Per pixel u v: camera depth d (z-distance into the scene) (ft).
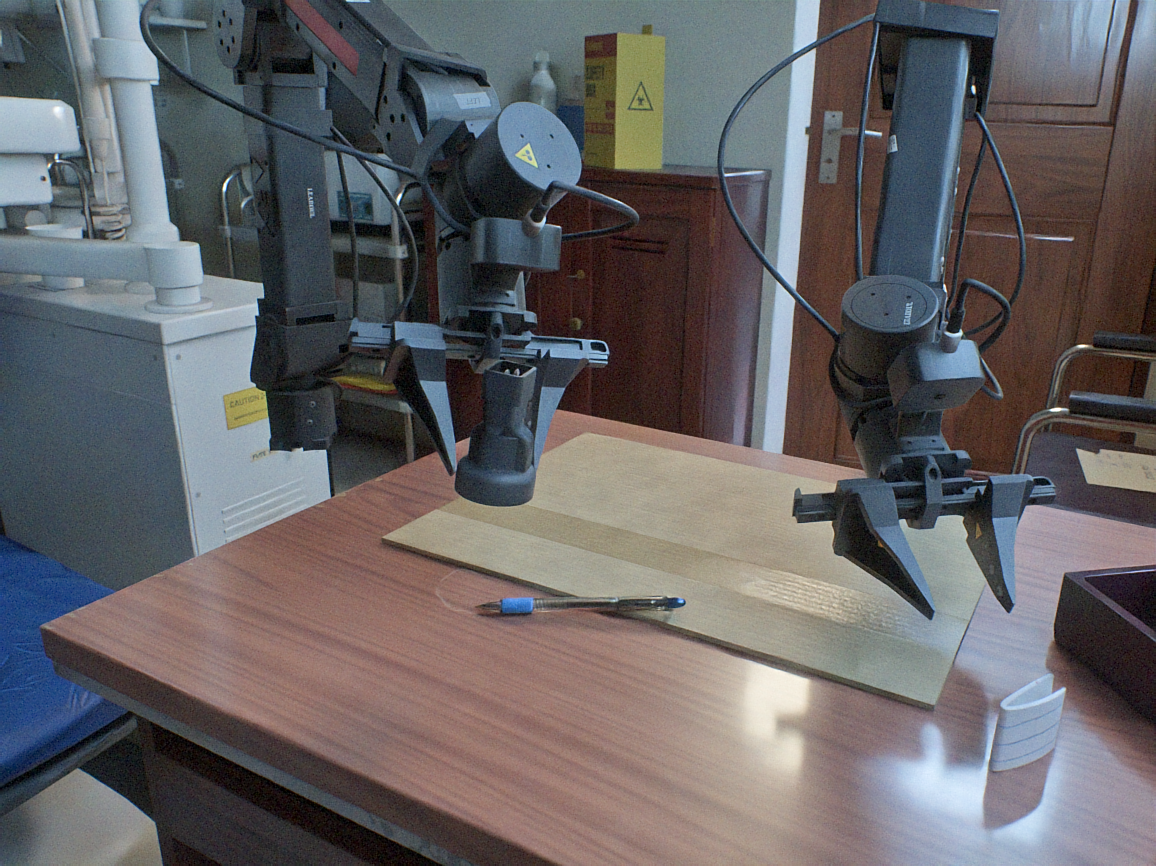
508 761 1.572
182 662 1.821
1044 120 6.773
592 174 6.873
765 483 2.747
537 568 2.197
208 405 4.080
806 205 7.402
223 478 4.219
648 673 1.826
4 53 11.325
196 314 3.933
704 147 7.659
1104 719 1.729
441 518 2.451
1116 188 6.784
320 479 4.741
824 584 2.163
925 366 1.789
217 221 10.725
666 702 1.739
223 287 4.513
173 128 10.640
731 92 7.422
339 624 1.970
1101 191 6.817
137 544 4.358
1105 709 1.758
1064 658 1.923
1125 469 5.494
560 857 1.374
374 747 1.597
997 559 1.833
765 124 7.364
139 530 4.316
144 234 4.251
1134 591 1.973
